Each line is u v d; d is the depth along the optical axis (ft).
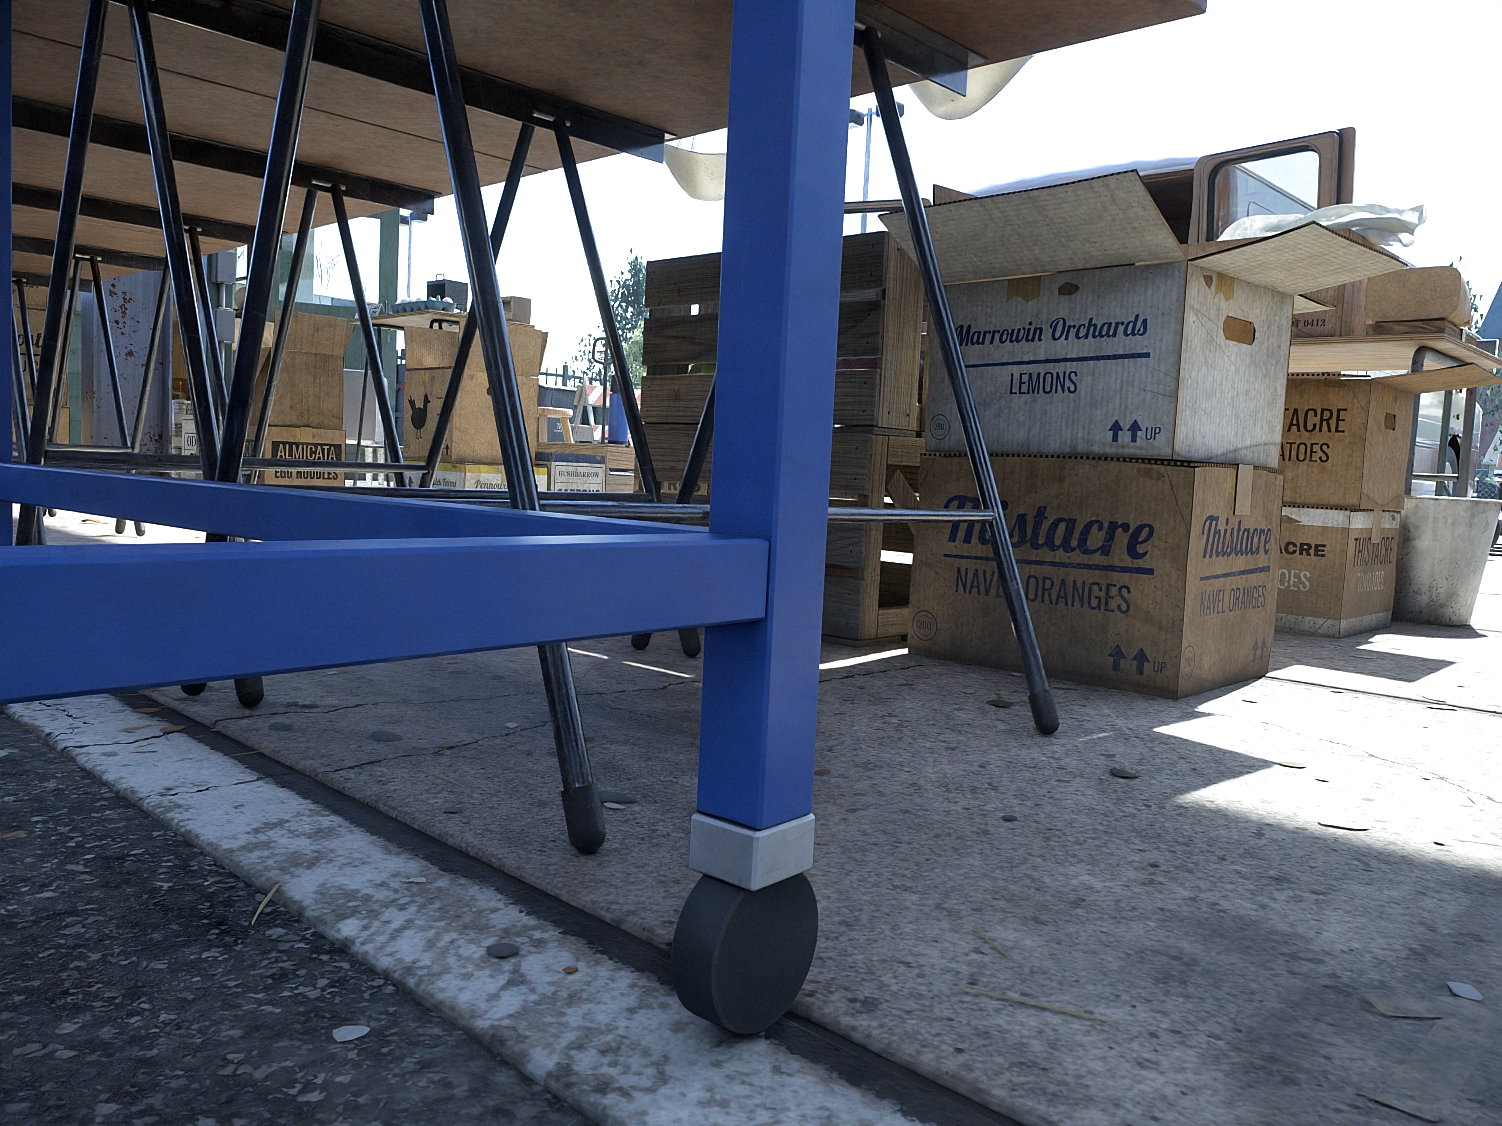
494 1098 1.382
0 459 3.423
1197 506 4.214
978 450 3.659
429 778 2.739
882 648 5.149
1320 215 9.069
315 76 4.985
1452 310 8.205
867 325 5.065
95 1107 1.319
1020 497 4.649
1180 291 4.177
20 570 0.805
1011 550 3.610
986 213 4.420
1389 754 3.498
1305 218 9.132
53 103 5.562
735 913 1.494
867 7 3.941
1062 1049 1.574
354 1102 1.358
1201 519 4.250
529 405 12.825
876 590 5.188
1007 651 4.709
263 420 7.219
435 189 7.026
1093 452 4.456
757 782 1.487
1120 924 2.035
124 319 13.824
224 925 1.840
